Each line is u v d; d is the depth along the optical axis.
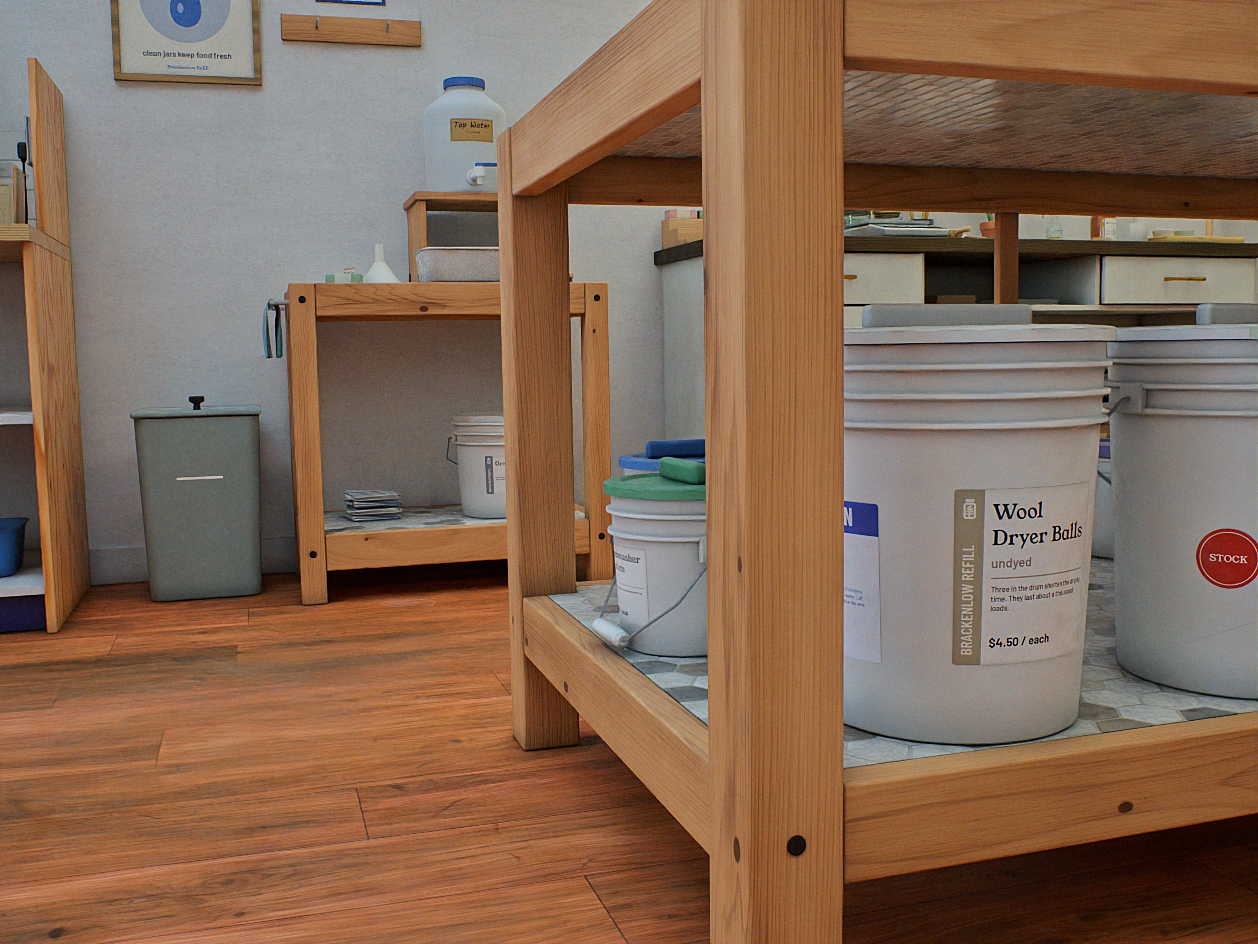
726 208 0.955
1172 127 1.648
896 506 1.082
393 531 2.977
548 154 1.522
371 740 1.891
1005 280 2.071
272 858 1.448
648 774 1.237
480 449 3.152
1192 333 1.186
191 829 1.540
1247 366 1.166
